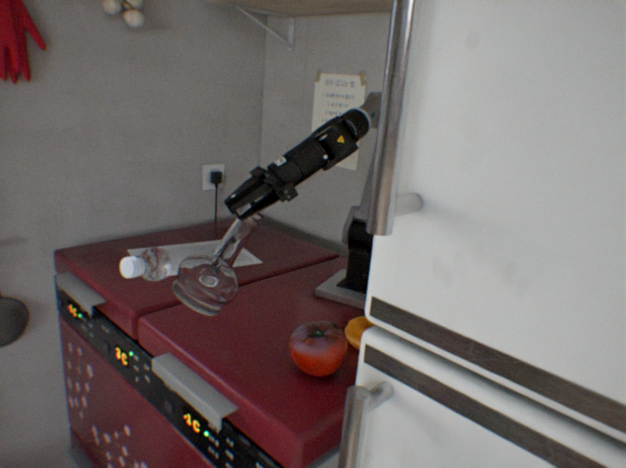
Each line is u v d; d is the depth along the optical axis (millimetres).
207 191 1585
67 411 1419
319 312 1000
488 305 390
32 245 1227
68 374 1290
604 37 304
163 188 1463
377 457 505
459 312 410
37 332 1294
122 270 736
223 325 912
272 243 1406
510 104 352
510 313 378
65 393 1400
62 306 1224
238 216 771
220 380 749
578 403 351
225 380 747
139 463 1035
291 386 745
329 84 1433
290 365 801
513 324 378
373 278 470
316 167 812
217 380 752
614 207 316
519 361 377
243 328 908
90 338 1119
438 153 399
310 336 763
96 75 1233
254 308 992
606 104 309
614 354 330
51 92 1166
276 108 1610
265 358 815
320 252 1365
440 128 394
